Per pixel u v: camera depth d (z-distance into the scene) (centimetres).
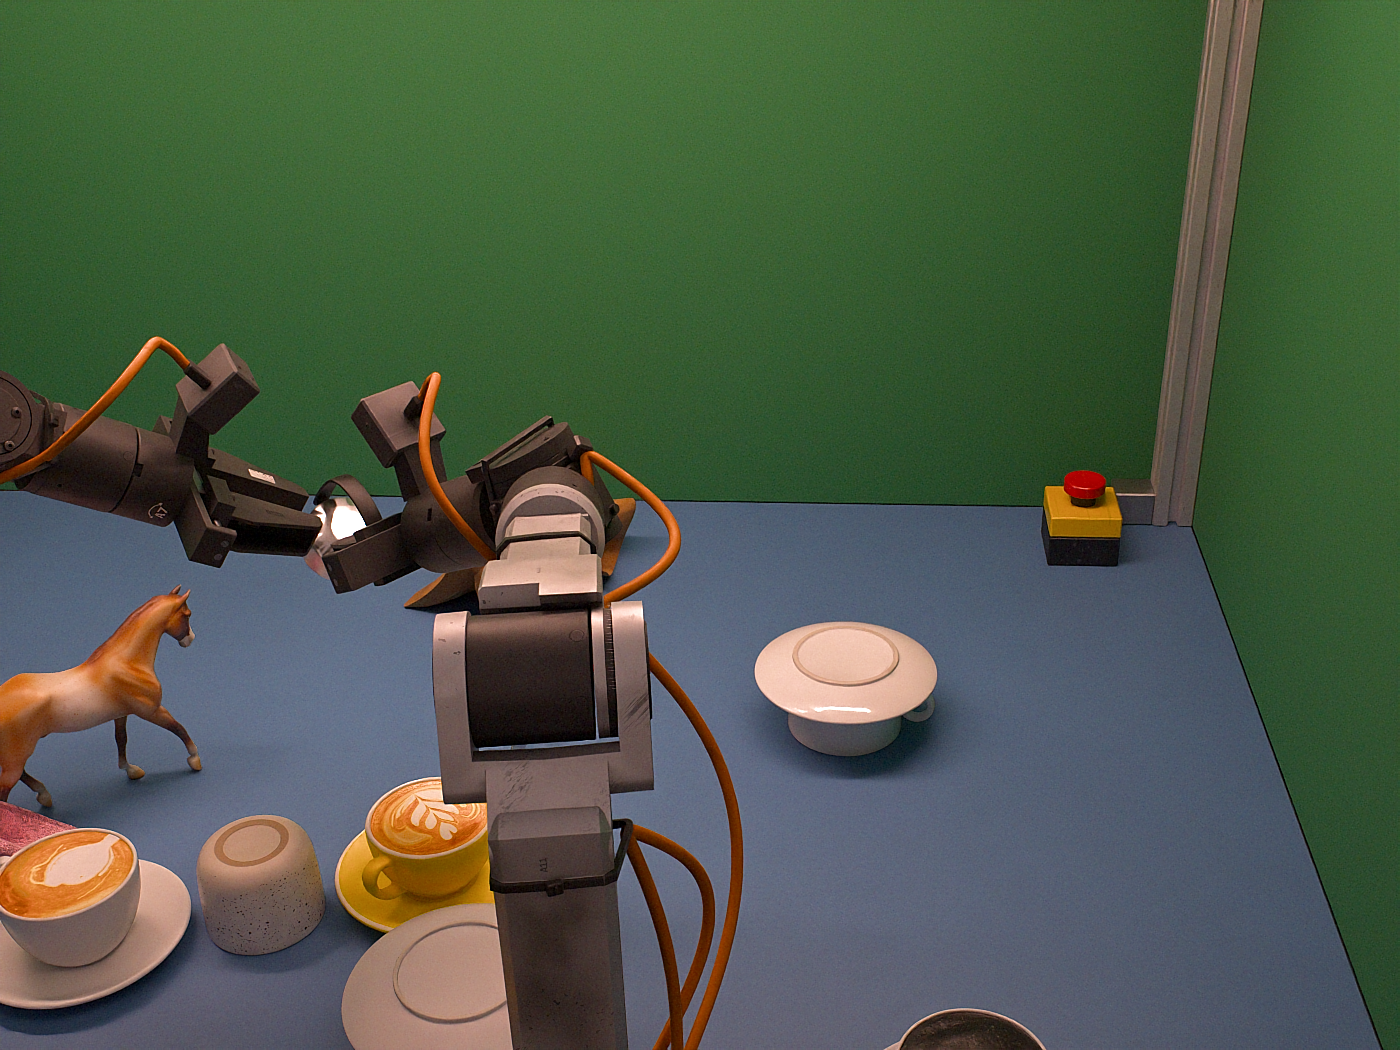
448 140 156.7
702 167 155.8
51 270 167.2
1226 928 115.0
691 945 114.9
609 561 162.5
